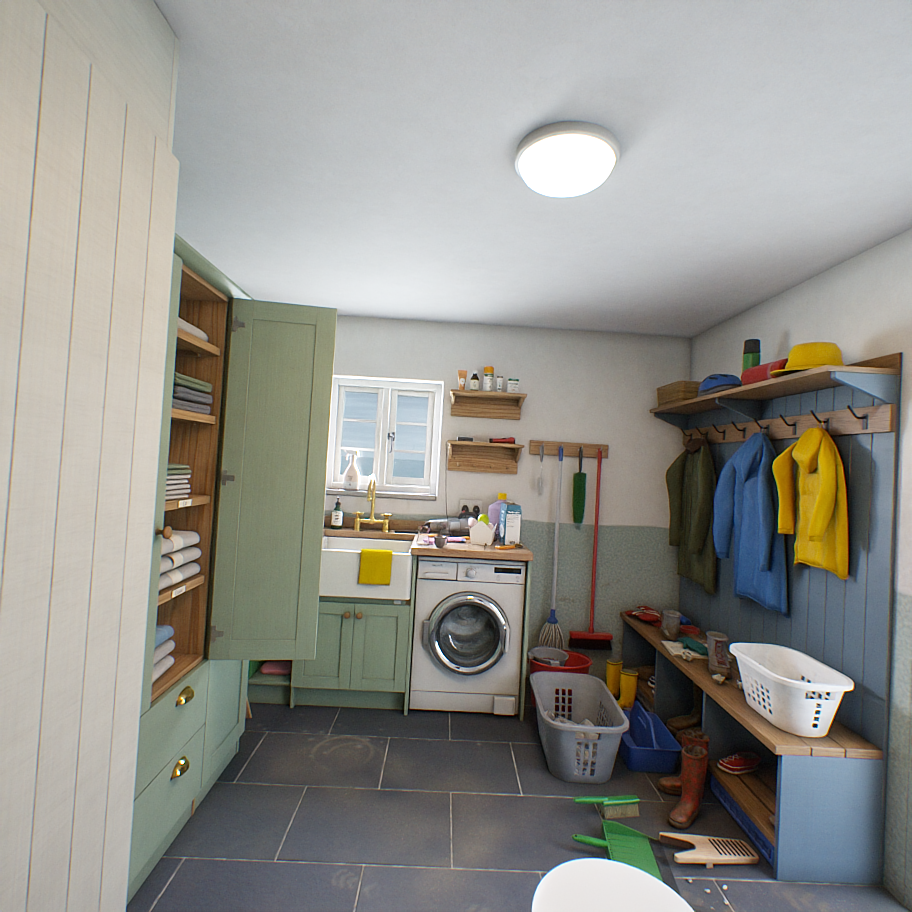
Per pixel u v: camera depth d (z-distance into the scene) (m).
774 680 1.857
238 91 1.318
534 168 1.462
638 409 3.411
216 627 1.921
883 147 1.391
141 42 1.025
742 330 2.837
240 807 1.976
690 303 2.745
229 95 1.335
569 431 3.397
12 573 0.765
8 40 0.707
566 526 3.382
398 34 1.112
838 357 1.942
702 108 1.283
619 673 3.071
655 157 1.493
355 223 2.028
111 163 0.929
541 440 3.391
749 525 2.472
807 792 1.776
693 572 2.989
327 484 3.437
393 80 1.248
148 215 1.049
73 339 0.861
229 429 1.940
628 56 1.135
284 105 1.361
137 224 1.014
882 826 1.779
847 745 1.806
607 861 1.028
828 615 2.073
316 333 1.997
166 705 1.638
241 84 1.292
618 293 2.655
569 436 3.396
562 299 2.800
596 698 2.685
